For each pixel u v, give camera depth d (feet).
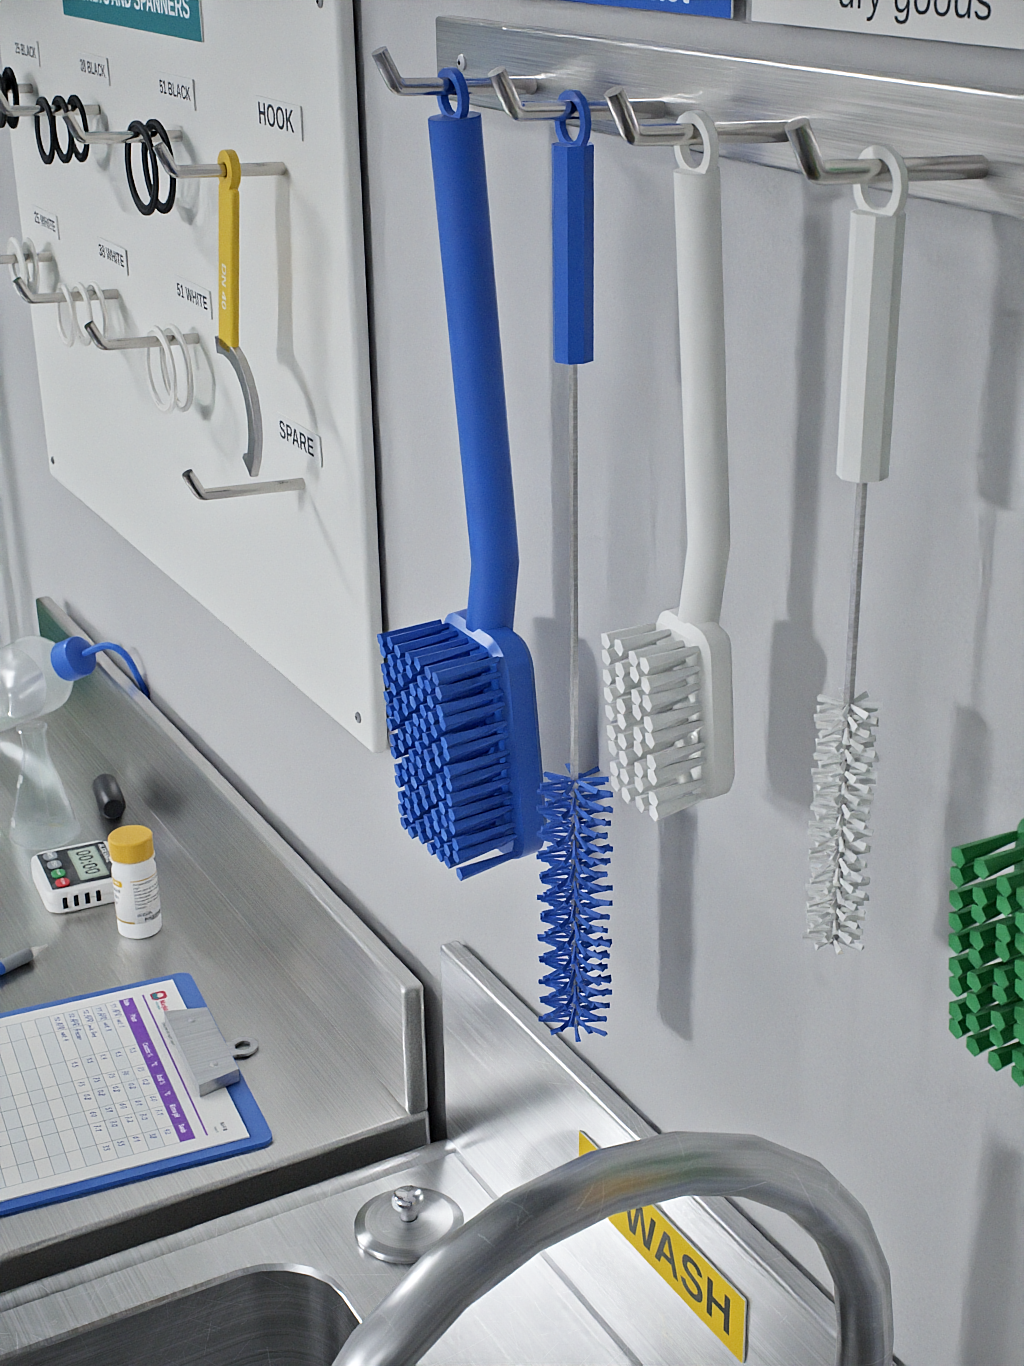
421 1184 4.005
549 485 3.251
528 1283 3.723
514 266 3.199
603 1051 3.522
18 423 6.397
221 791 4.965
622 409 2.991
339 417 3.852
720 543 2.542
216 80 4.055
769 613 2.754
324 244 3.738
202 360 4.501
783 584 2.708
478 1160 4.014
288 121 3.752
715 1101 3.192
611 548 3.112
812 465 2.590
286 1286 3.801
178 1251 3.825
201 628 5.111
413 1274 2.120
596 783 2.992
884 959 2.683
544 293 3.129
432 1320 2.098
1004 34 2.084
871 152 2.051
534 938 3.682
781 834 2.847
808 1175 2.335
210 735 5.241
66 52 4.922
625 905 3.327
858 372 2.116
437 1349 3.563
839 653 2.626
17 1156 4.088
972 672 2.389
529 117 2.532
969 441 2.305
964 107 2.121
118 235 4.861
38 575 6.597
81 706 6.041
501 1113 3.852
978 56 2.159
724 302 2.691
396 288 3.616
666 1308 3.382
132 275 4.829
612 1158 2.189
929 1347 2.787
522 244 3.159
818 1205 2.350
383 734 4.069
